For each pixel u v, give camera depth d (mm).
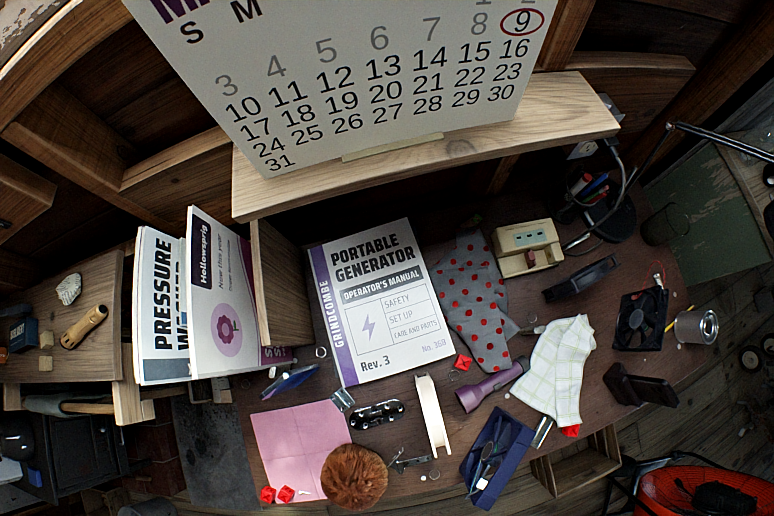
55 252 479
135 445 1044
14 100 126
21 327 352
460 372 488
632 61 272
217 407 1206
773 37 174
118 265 405
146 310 295
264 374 525
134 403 365
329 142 238
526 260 495
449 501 967
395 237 556
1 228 238
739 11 201
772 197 333
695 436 822
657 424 905
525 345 487
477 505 296
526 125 251
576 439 410
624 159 710
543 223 508
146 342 279
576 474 797
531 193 584
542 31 158
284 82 169
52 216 376
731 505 348
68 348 339
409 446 453
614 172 576
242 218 260
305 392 506
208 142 291
